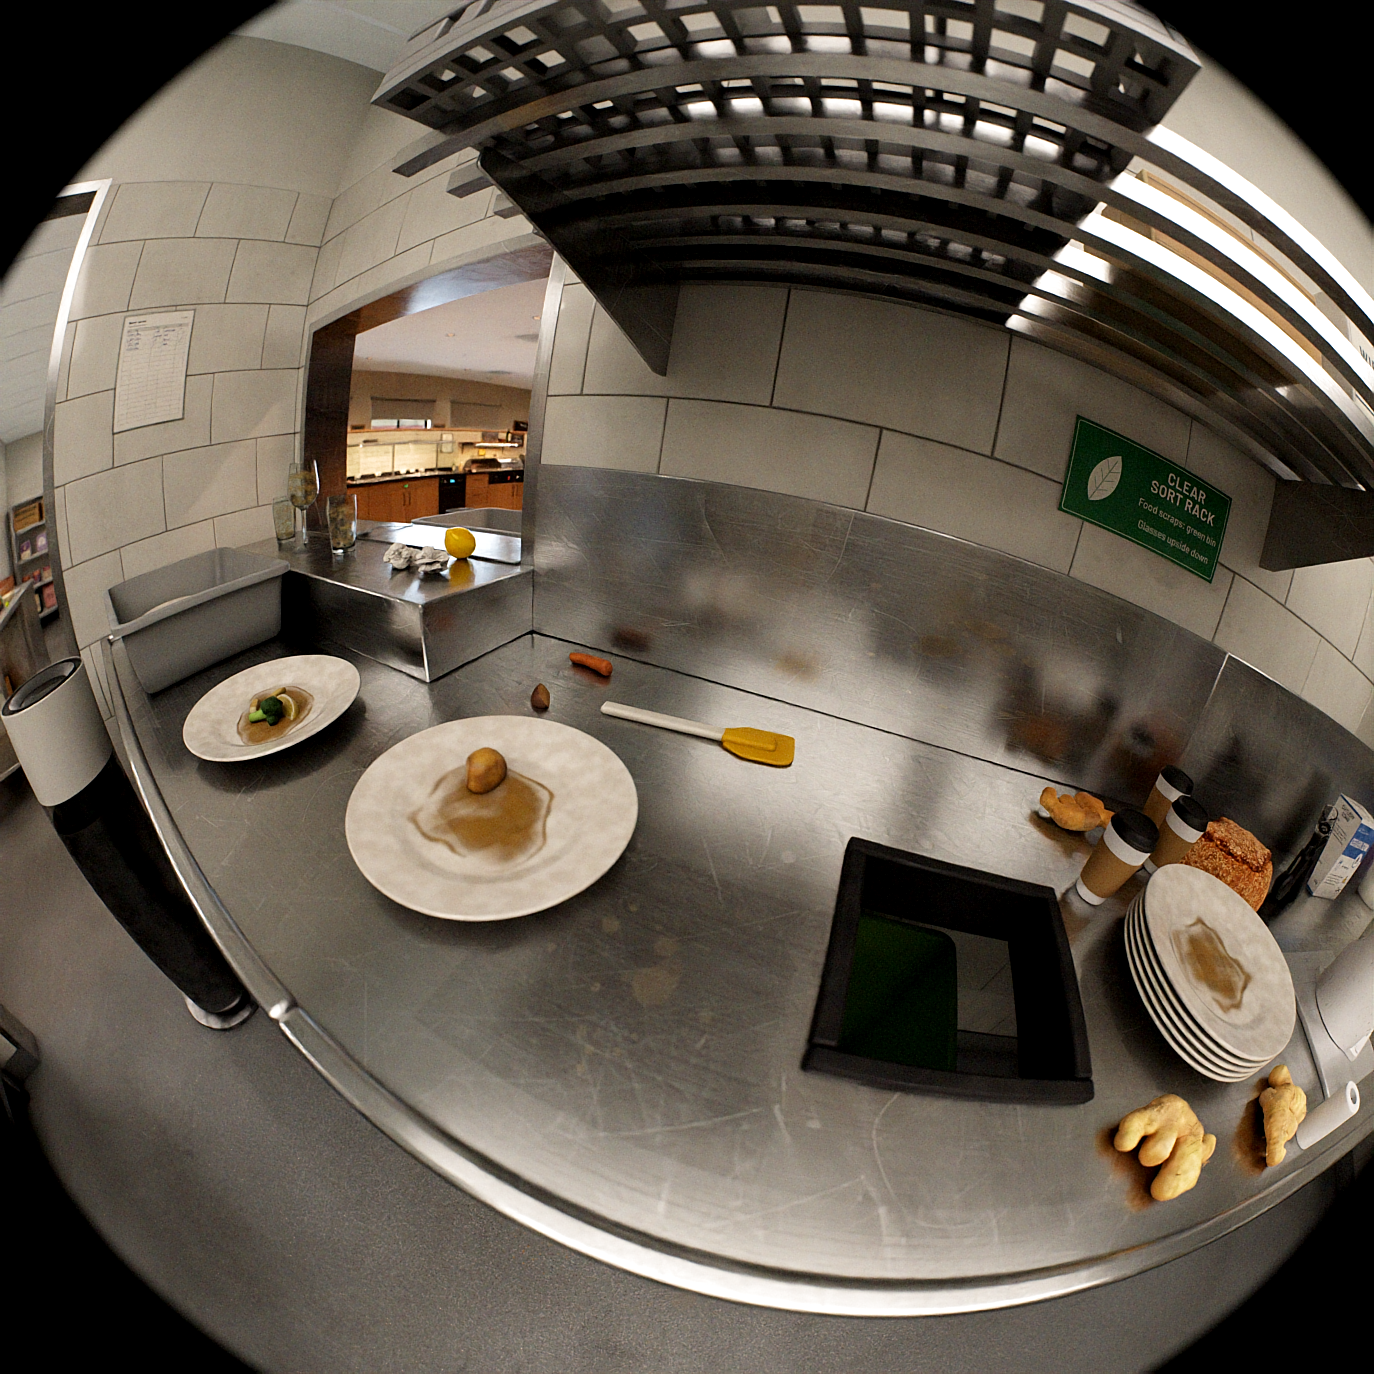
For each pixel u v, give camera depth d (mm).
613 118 163
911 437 516
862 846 432
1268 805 432
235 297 474
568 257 314
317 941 245
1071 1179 130
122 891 370
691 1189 164
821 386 525
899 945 672
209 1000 551
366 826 335
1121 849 341
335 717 452
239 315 520
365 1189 417
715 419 589
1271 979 175
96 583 429
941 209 225
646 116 159
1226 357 170
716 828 450
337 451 997
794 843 444
